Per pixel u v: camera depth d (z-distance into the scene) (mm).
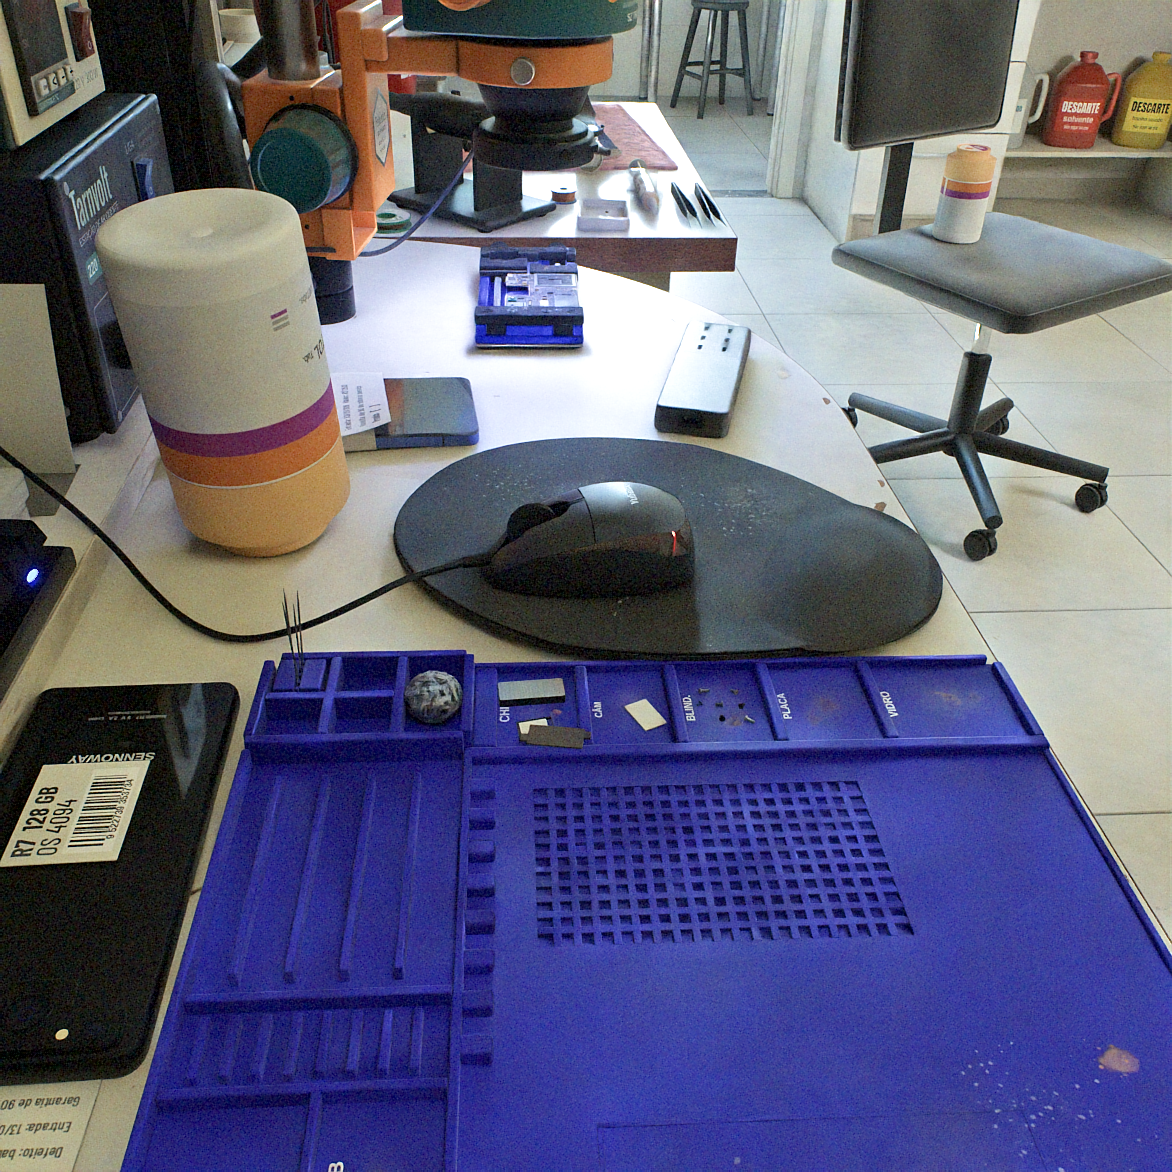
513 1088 303
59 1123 295
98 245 435
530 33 619
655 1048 314
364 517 556
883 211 2081
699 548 524
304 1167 279
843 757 415
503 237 942
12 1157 287
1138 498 2163
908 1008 327
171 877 352
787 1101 302
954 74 1938
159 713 417
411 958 337
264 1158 286
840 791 401
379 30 654
